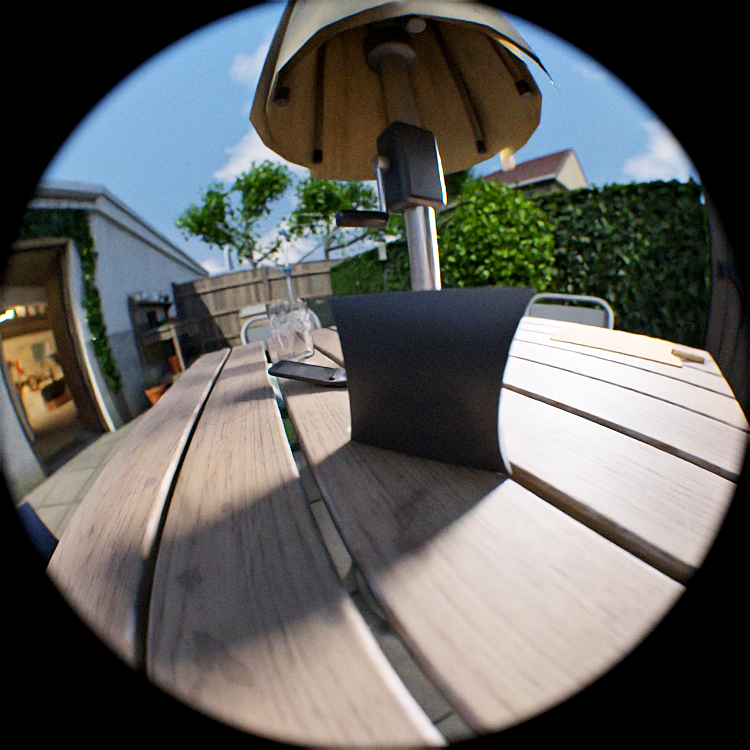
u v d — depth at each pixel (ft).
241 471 0.443
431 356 0.344
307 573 0.240
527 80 0.486
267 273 14.965
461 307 0.313
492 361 0.299
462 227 4.059
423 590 0.208
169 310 11.323
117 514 0.277
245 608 0.183
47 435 4.607
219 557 0.249
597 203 2.623
